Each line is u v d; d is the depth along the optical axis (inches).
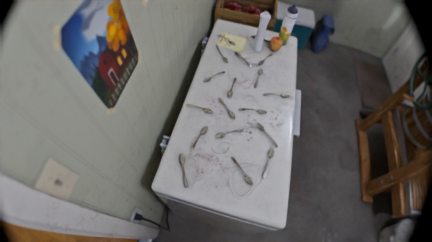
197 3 41.96
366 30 88.06
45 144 13.55
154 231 50.49
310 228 57.33
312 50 94.07
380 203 60.87
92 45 15.98
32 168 12.72
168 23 30.16
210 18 58.24
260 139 33.42
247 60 42.06
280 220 27.52
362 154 67.64
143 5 21.95
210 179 29.96
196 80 38.95
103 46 17.38
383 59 93.69
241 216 27.88
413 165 43.78
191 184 29.50
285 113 36.08
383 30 84.56
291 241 55.58
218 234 56.10
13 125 10.66
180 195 28.76
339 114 77.36
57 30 12.22
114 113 21.96
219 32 46.08
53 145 14.35
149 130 33.25
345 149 70.12
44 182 13.84
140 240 54.28
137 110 27.30
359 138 70.86
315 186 63.47
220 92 37.78
